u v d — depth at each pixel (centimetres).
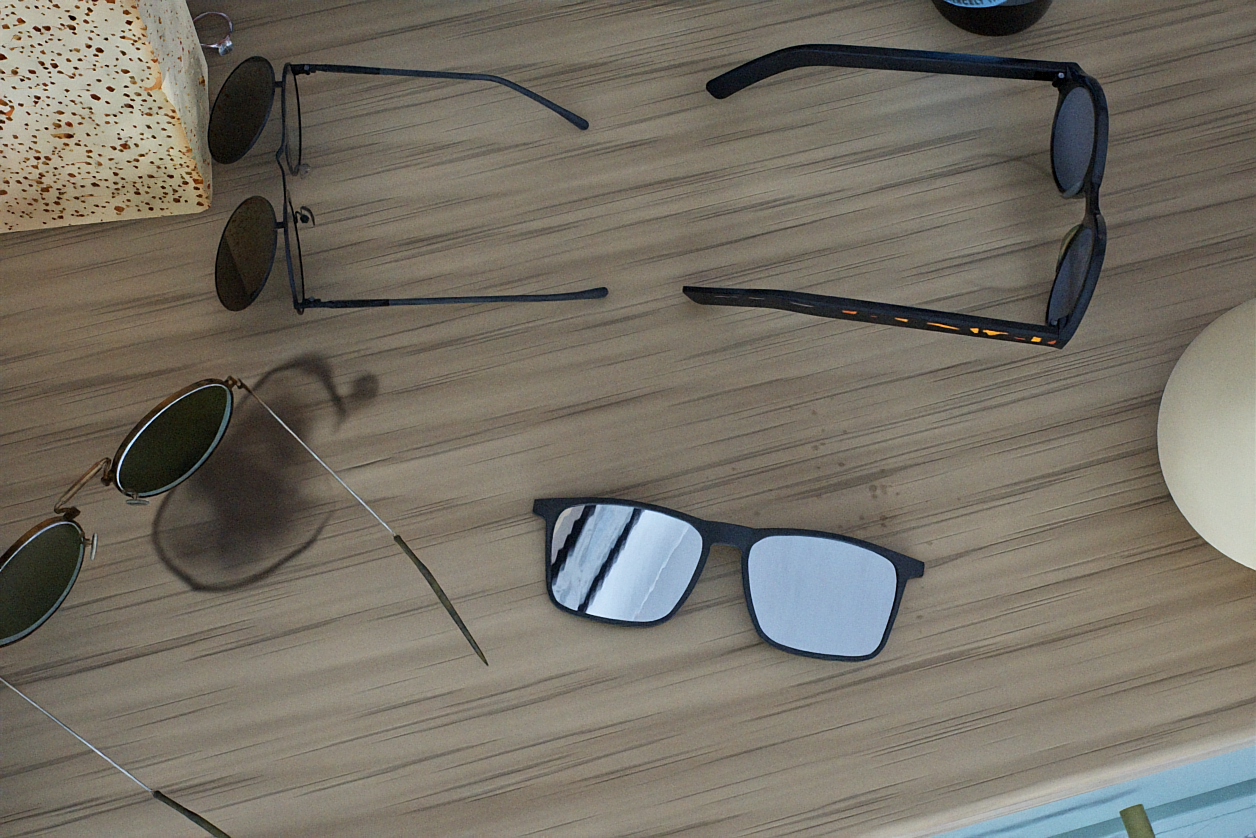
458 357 70.2
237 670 65.2
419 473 68.3
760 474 68.4
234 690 64.9
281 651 65.5
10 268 71.6
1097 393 69.9
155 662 65.2
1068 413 69.5
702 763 64.0
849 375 70.1
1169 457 63.7
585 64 75.7
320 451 68.6
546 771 63.8
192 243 72.1
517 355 70.3
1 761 63.8
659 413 69.4
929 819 63.3
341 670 65.2
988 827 75.5
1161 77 75.7
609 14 76.7
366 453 68.6
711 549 67.2
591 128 74.4
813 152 74.1
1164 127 74.7
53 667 65.1
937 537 67.5
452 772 63.8
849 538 66.3
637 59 75.8
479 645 65.6
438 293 71.3
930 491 68.2
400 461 68.5
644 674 65.3
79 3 60.4
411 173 73.5
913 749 64.3
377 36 76.1
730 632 65.9
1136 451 68.9
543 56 75.8
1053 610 66.4
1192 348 63.9
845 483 68.3
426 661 65.4
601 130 74.4
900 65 72.5
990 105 75.1
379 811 63.2
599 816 63.2
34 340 70.3
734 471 68.4
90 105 65.5
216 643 65.5
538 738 64.3
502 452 68.6
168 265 71.7
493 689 65.0
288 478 68.0
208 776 63.6
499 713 64.6
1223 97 75.4
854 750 64.2
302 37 76.1
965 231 72.7
